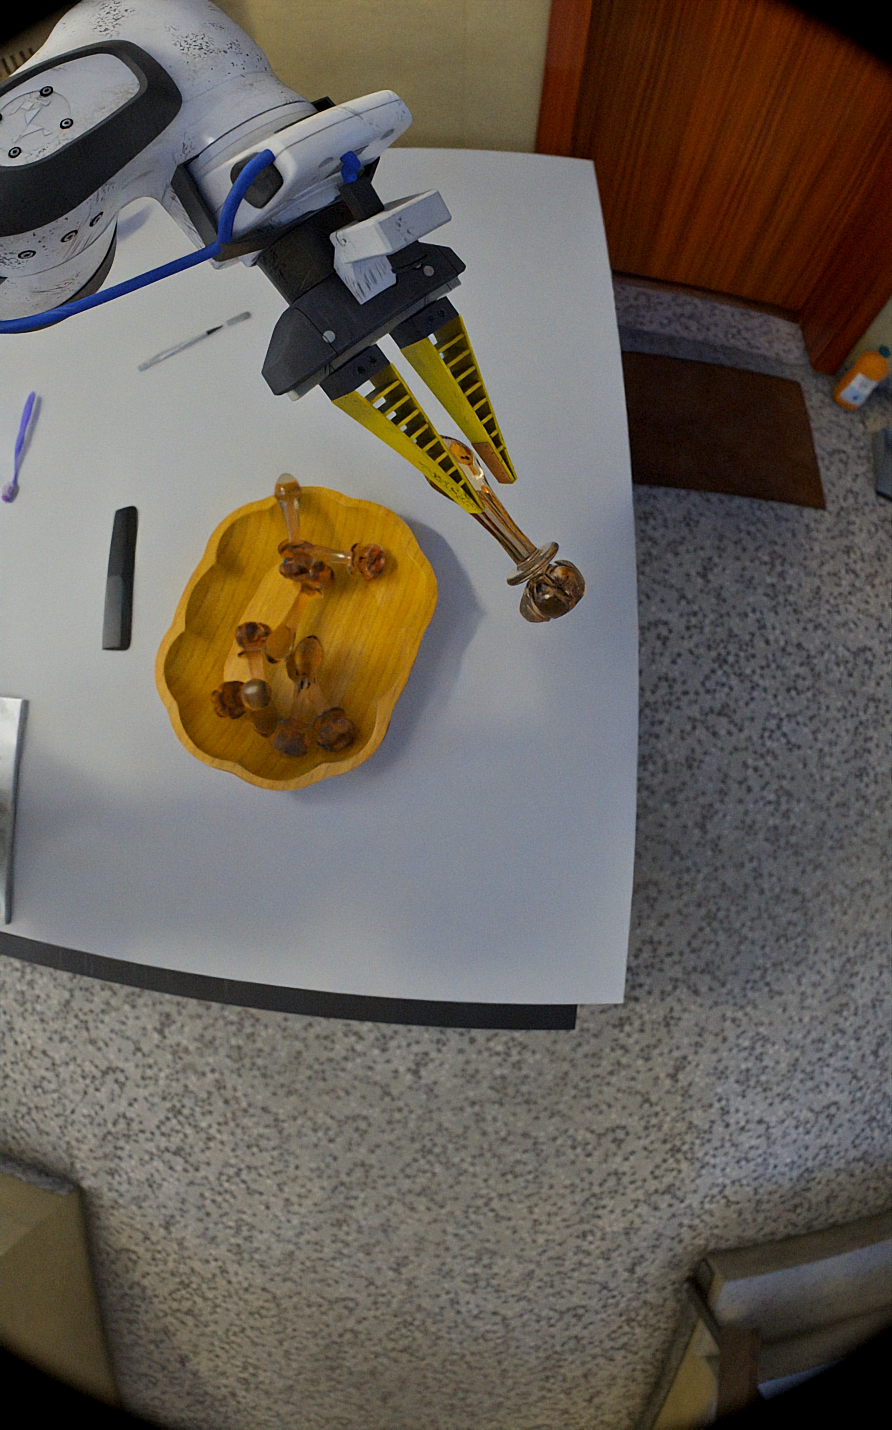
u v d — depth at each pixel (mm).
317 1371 1135
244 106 207
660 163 1271
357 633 756
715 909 1383
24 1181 1177
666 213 1441
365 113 193
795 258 1475
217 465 809
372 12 775
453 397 332
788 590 1521
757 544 1544
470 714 745
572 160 930
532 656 756
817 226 1328
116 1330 1144
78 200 193
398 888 711
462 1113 1306
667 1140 1278
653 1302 1173
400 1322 1180
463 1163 1280
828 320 1510
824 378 1649
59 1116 1292
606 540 782
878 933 1356
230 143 213
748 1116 1281
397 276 285
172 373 841
